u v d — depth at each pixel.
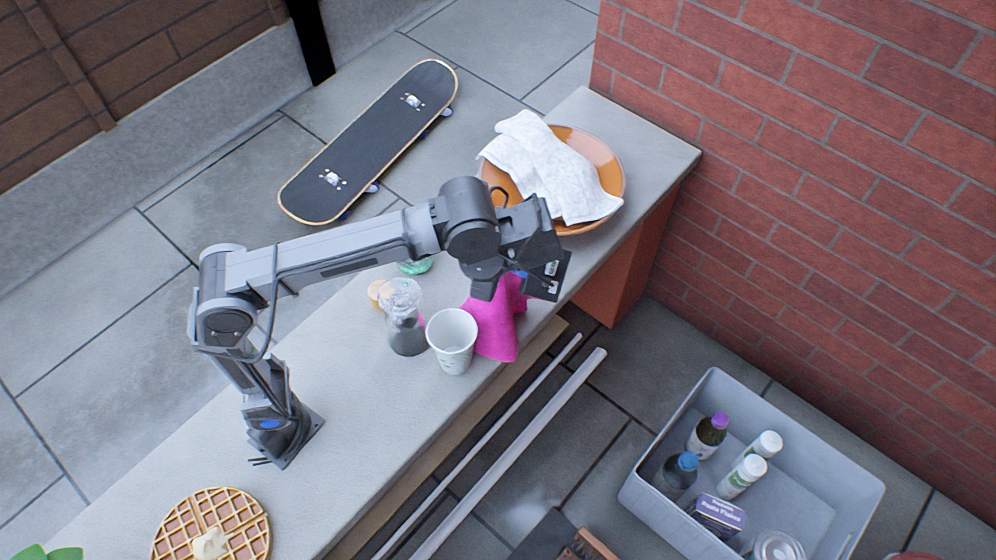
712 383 1.513
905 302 1.240
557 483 1.561
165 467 0.994
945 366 1.272
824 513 1.496
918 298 1.213
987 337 1.160
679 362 1.731
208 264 0.678
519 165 1.226
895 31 0.932
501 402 1.678
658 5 1.190
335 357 1.095
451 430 1.621
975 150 0.962
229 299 0.653
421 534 1.501
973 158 0.972
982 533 1.470
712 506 1.368
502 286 0.987
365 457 0.999
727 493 1.485
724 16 1.112
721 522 1.351
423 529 1.507
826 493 1.481
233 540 0.922
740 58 1.144
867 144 1.082
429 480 1.570
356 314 1.140
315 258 0.654
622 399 1.677
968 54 0.883
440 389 1.059
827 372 1.533
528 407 1.669
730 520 1.352
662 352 1.749
